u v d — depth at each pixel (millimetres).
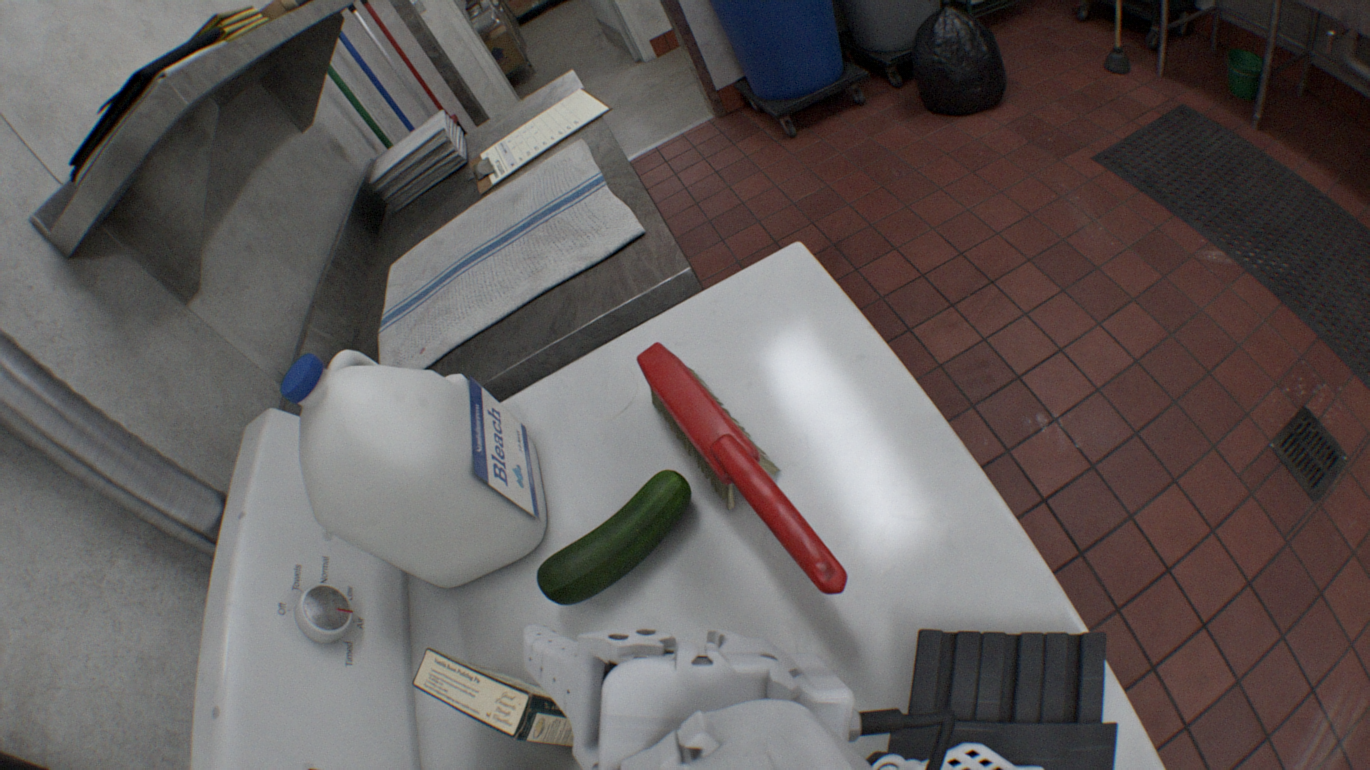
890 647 331
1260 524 790
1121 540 962
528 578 481
